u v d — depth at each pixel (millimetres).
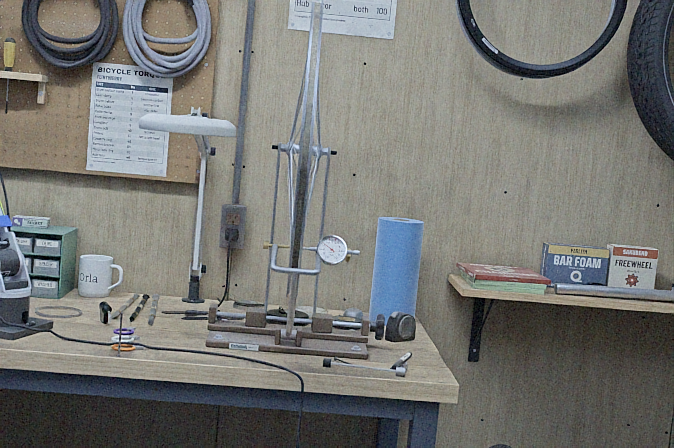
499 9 2408
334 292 2470
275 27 2389
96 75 2356
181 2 2347
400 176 2444
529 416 2529
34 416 2471
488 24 2411
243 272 2454
